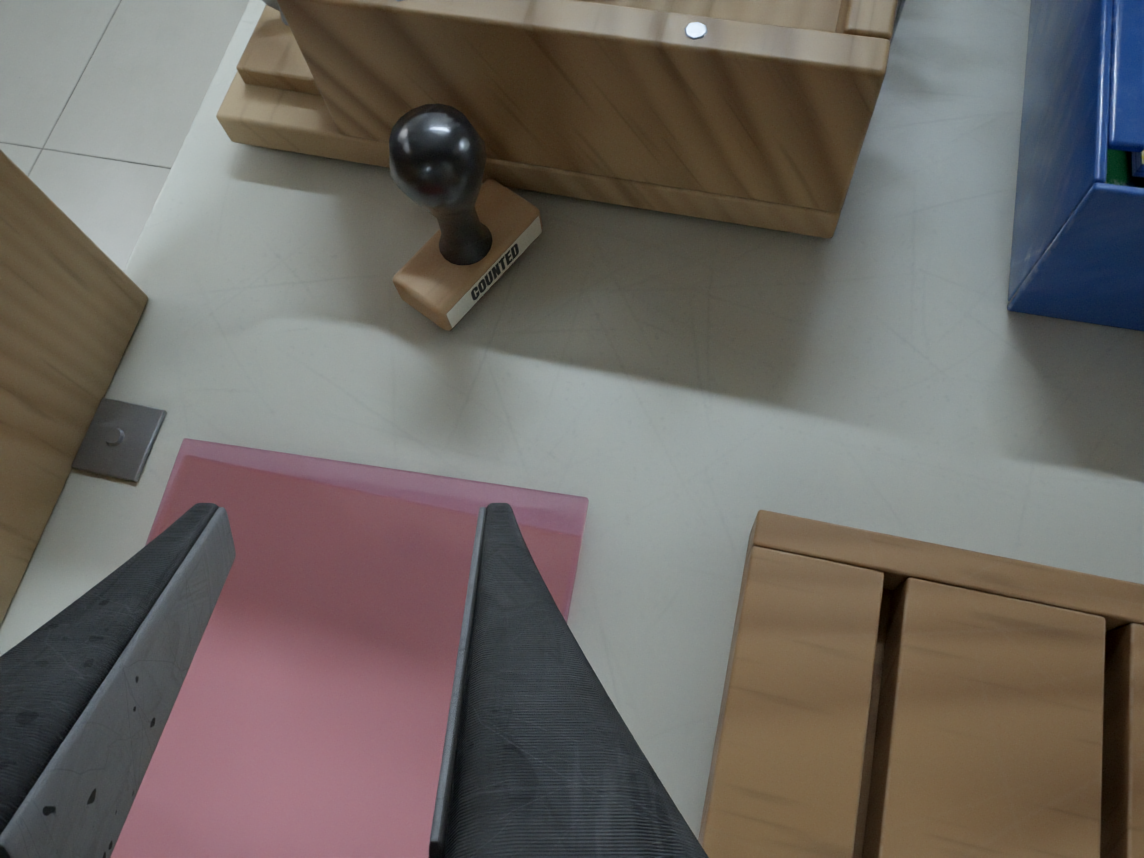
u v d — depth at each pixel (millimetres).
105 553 274
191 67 1340
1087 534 252
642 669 249
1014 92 309
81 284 274
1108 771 219
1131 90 234
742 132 255
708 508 264
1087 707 215
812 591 230
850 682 221
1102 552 250
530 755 90
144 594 115
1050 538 253
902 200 297
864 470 264
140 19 1384
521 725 94
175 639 117
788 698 221
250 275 307
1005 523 255
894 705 219
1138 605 222
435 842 82
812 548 234
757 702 221
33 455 268
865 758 231
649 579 258
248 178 322
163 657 114
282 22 314
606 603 256
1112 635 230
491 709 96
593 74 248
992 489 259
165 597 115
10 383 254
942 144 304
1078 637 221
